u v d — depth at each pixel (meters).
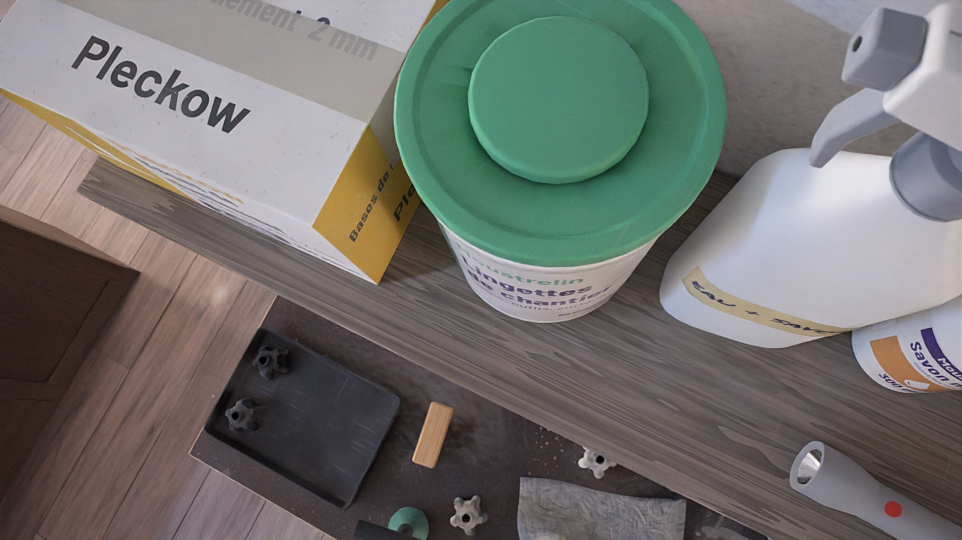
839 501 0.351
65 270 1.566
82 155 1.979
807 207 0.231
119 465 1.717
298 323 0.946
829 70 0.302
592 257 0.237
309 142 0.314
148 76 0.333
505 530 0.847
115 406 1.761
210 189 0.343
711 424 0.396
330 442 0.893
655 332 0.414
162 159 0.319
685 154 0.246
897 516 0.345
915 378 0.349
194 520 1.662
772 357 0.404
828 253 0.235
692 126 0.249
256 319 1.790
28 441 1.723
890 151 0.336
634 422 0.401
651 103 0.253
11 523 1.701
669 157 0.246
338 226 0.332
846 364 0.398
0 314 1.435
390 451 0.887
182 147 0.320
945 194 0.183
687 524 0.830
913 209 0.199
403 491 0.872
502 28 0.268
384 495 0.872
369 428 0.893
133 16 0.343
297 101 0.321
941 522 0.348
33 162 1.989
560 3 0.268
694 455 0.393
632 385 0.407
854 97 0.184
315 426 0.901
